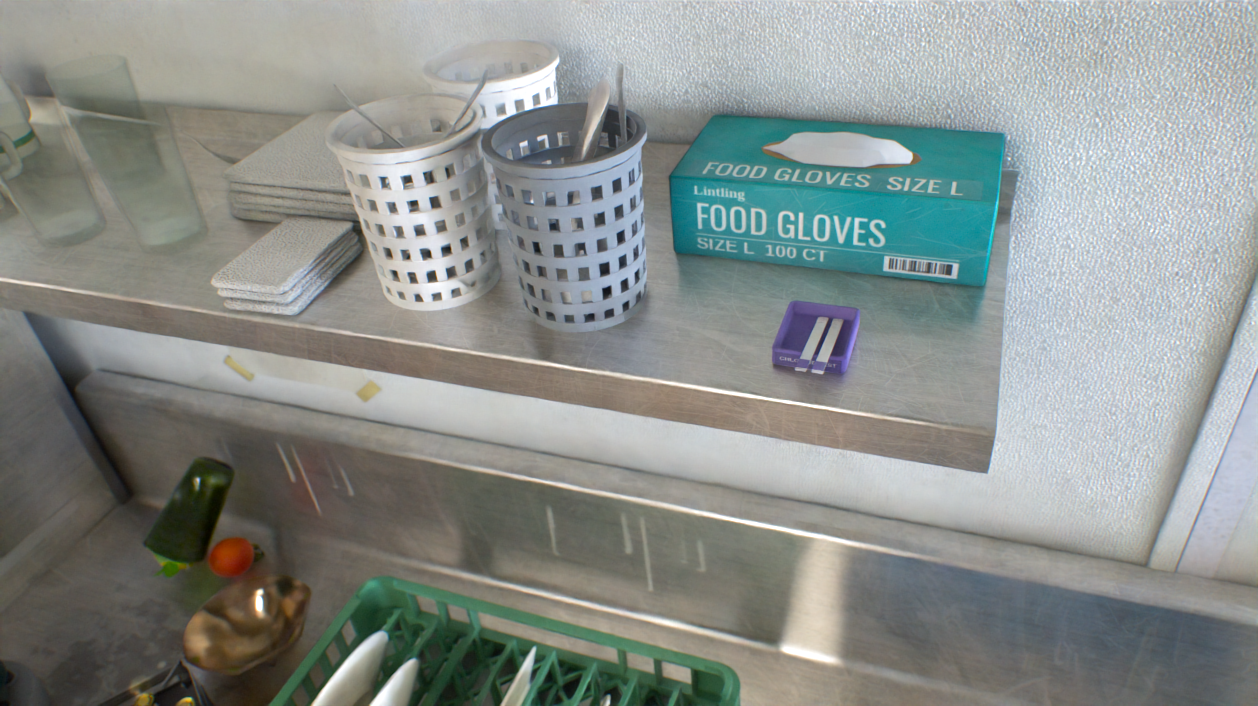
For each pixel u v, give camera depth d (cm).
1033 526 97.7
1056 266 79.7
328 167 82.9
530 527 118.2
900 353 62.2
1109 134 71.9
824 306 65.1
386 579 116.9
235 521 140.7
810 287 69.6
